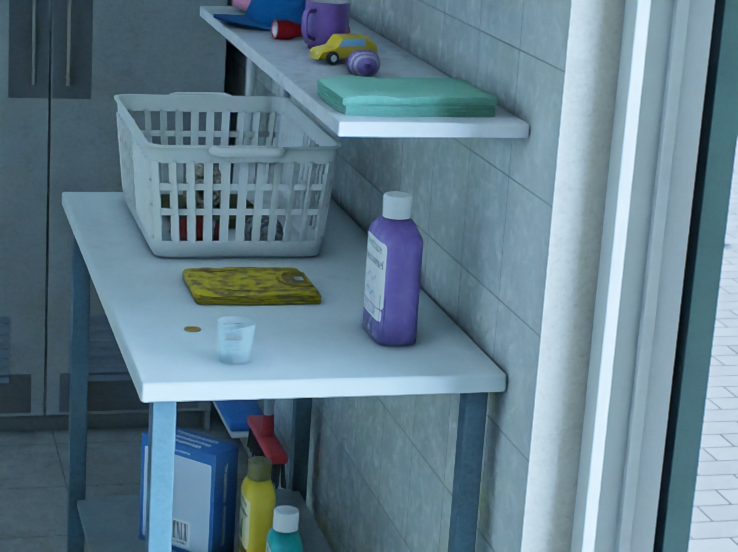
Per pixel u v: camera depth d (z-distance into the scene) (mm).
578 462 2810
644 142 2639
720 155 2675
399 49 3408
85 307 3886
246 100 3845
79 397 3939
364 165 3715
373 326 2987
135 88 4753
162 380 2743
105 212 3711
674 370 2812
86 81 4716
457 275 3125
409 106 2762
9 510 4470
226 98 3833
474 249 3035
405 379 2830
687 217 2690
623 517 2789
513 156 2844
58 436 4968
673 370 2817
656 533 2882
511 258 2858
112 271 3297
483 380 2864
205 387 2750
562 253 2705
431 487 3285
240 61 4968
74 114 4732
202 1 4734
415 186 3364
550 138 2687
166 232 3575
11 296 4823
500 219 2907
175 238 3387
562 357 2753
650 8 2584
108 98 4742
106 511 3953
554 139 2671
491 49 2941
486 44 2965
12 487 4609
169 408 2768
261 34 3483
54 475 4701
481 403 2899
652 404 2762
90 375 4938
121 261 3364
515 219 2838
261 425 4392
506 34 2870
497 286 2924
